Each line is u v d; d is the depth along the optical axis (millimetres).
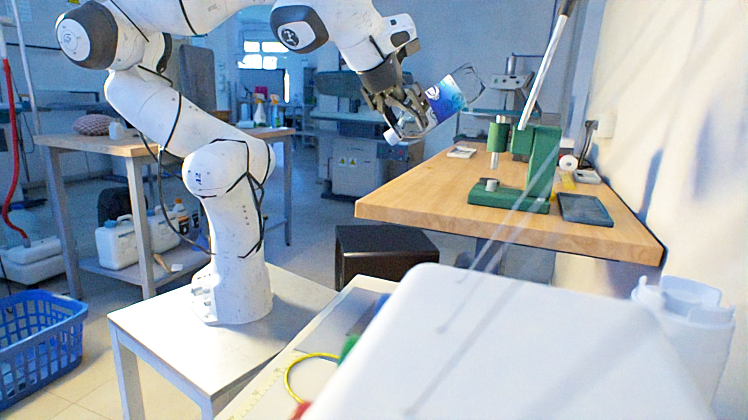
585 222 885
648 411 148
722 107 642
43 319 1981
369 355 172
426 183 1212
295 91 11358
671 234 765
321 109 4854
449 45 4154
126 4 709
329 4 605
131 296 2232
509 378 162
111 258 2017
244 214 813
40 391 1530
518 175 1414
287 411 514
